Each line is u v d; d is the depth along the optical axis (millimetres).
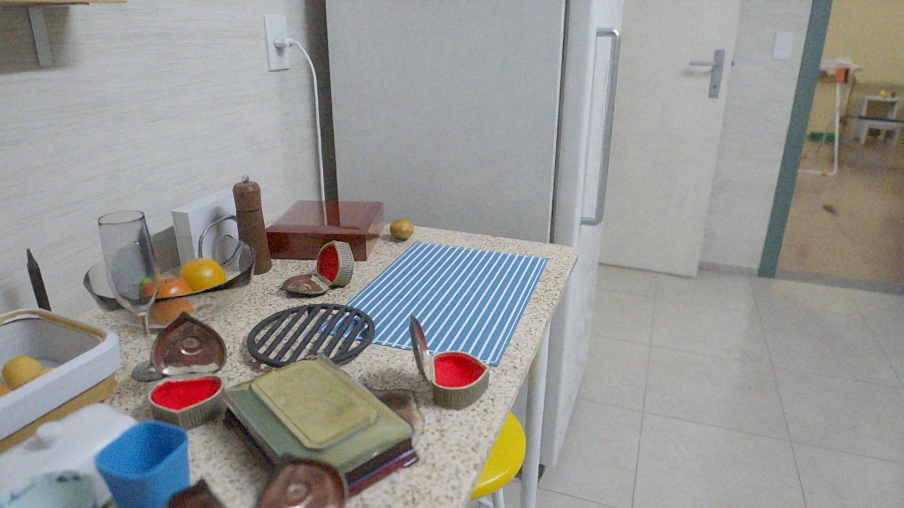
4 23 739
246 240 1019
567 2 1144
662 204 2807
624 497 1537
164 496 466
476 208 1356
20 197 794
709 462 1658
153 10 961
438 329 862
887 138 6571
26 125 788
